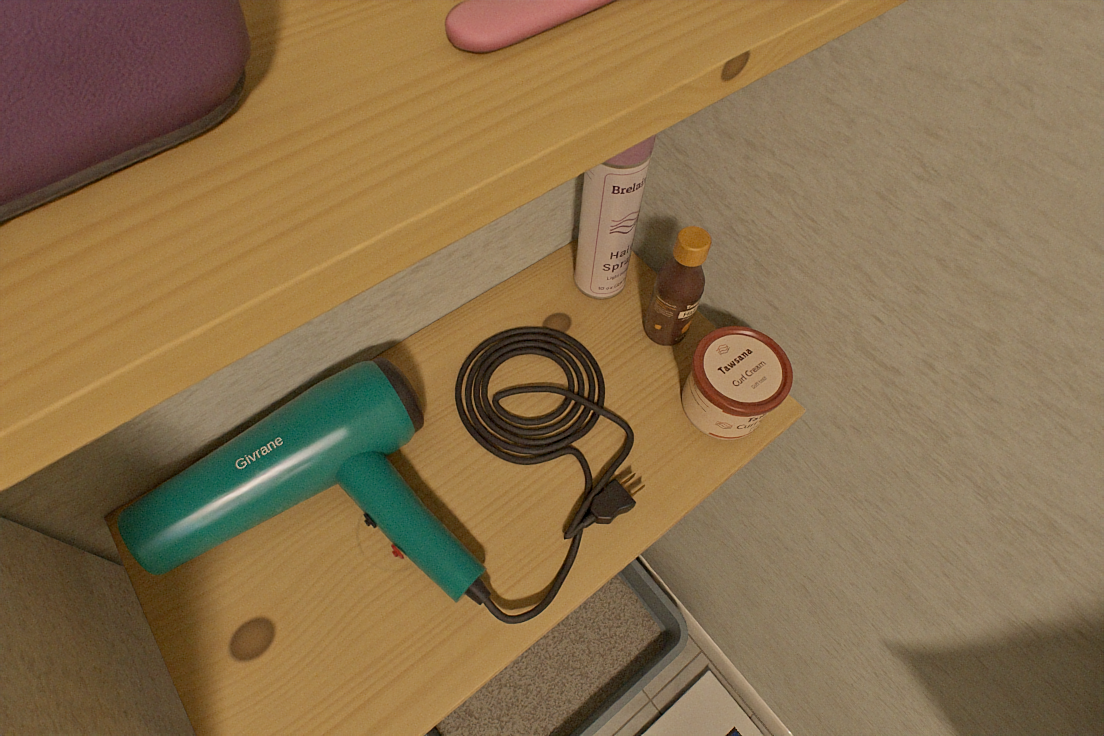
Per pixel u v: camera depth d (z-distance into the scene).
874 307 0.476
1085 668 0.491
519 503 0.525
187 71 0.171
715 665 1.291
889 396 0.512
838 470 0.620
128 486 0.505
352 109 0.205
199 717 0.435
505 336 0.608
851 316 0.500
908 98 0.371
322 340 0.534
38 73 0.147
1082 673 0.496
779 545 0.803
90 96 0.159
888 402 0.516
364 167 0.191
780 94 0.442
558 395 0.580
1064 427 0.400
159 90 0.170
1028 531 0.467
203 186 0.185
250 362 0.496
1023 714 0.584
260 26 0.230
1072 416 0.392
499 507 0.522
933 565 0.578
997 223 0.367
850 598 0.730
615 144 0.218
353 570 0.492
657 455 0.551
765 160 0.486
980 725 0.650
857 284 0.478
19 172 0.162
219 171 0.189
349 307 0.526
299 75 0.215
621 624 1.273
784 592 0.864
